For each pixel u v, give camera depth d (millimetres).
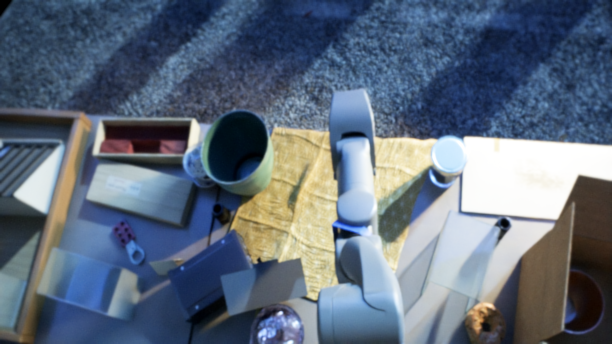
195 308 750
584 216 610
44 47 1798
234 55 1686
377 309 279
